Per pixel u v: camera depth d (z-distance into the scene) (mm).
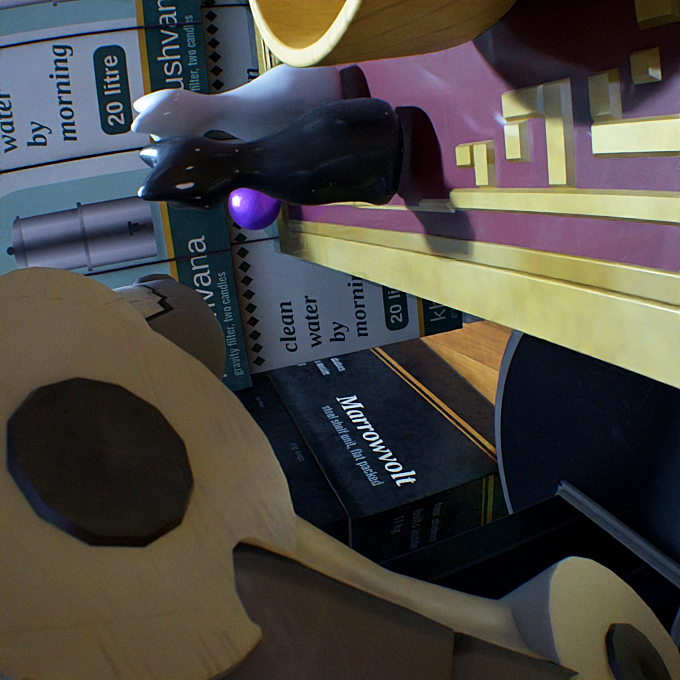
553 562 577
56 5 472
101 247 549
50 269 71
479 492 1113
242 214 427
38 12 467
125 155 537
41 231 523
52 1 469
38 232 522
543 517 653
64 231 532
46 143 509
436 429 1239
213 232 589
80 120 515
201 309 90
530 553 596
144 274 572
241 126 279
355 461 1151
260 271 654
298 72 274
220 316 612
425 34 137
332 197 245
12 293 63
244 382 638
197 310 88
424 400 1340
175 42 528
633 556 565
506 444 825
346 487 1082
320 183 235
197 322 87
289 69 274
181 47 532
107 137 531
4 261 515
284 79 273
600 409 619
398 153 234
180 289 91
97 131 525
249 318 662
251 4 174
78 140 520
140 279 94
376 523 1032
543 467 745
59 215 526
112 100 522
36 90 490
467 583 565
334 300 696
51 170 513
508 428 813
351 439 1217
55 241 531
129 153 539
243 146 225
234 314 617
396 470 1123
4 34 460
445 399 1341
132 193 548
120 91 522
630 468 585
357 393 1375
